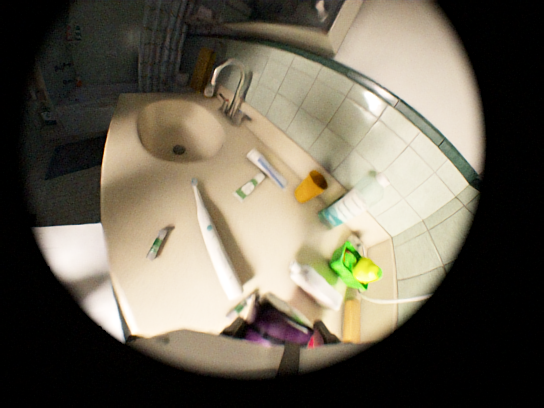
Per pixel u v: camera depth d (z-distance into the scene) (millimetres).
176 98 545
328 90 317
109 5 535
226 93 650
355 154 293
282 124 459
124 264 92
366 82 233
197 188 247
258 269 167
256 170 378
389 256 159
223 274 130
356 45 228
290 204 319
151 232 150
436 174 128
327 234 268
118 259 92
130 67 1238
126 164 213
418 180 164
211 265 151
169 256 136
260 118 515
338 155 331
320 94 338
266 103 493
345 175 321
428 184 143
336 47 249
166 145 487
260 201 295
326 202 364
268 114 496
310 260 201
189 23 785
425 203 144
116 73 1136
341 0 136
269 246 210
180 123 594
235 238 204
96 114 834
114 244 103
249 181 316
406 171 189
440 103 110
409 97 167
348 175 314
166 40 904
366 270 122
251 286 140
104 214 124
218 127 515
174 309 78
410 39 122
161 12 728
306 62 342
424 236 112
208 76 741
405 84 168
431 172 138
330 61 285
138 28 970
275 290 140
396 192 209
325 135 352
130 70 1264
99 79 992
